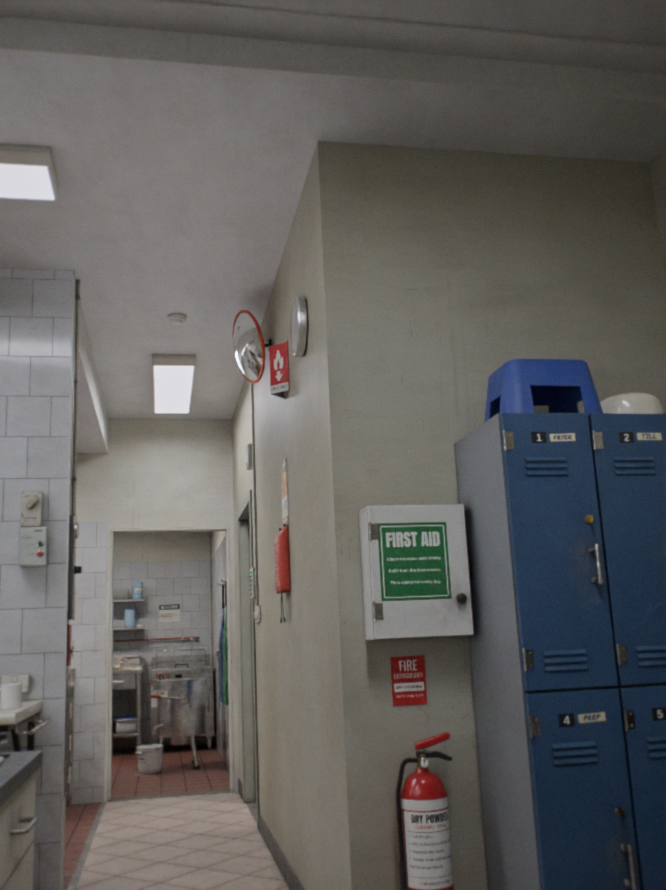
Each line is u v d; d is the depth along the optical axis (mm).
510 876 2668
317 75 2970
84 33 2846
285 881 4197
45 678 3968
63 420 4241
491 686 2820
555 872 2457
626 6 2902
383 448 3141
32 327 4314
